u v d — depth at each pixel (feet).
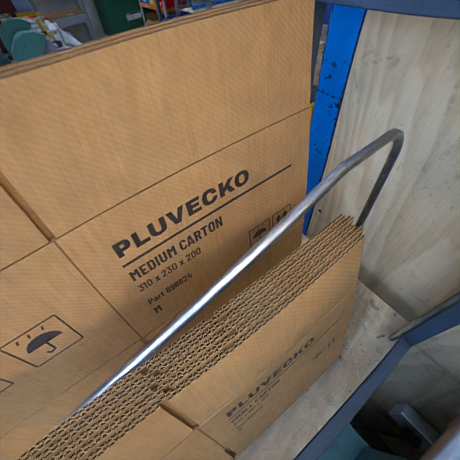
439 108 0.990
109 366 1.120
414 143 1.137
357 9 1.031
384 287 1.779
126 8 13.552
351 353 1.390
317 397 1.273
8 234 0.607
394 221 1.445
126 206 0.775
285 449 1.151
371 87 1.160
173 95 0.685
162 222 0.888
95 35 14.081
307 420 1.215
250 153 0.966
